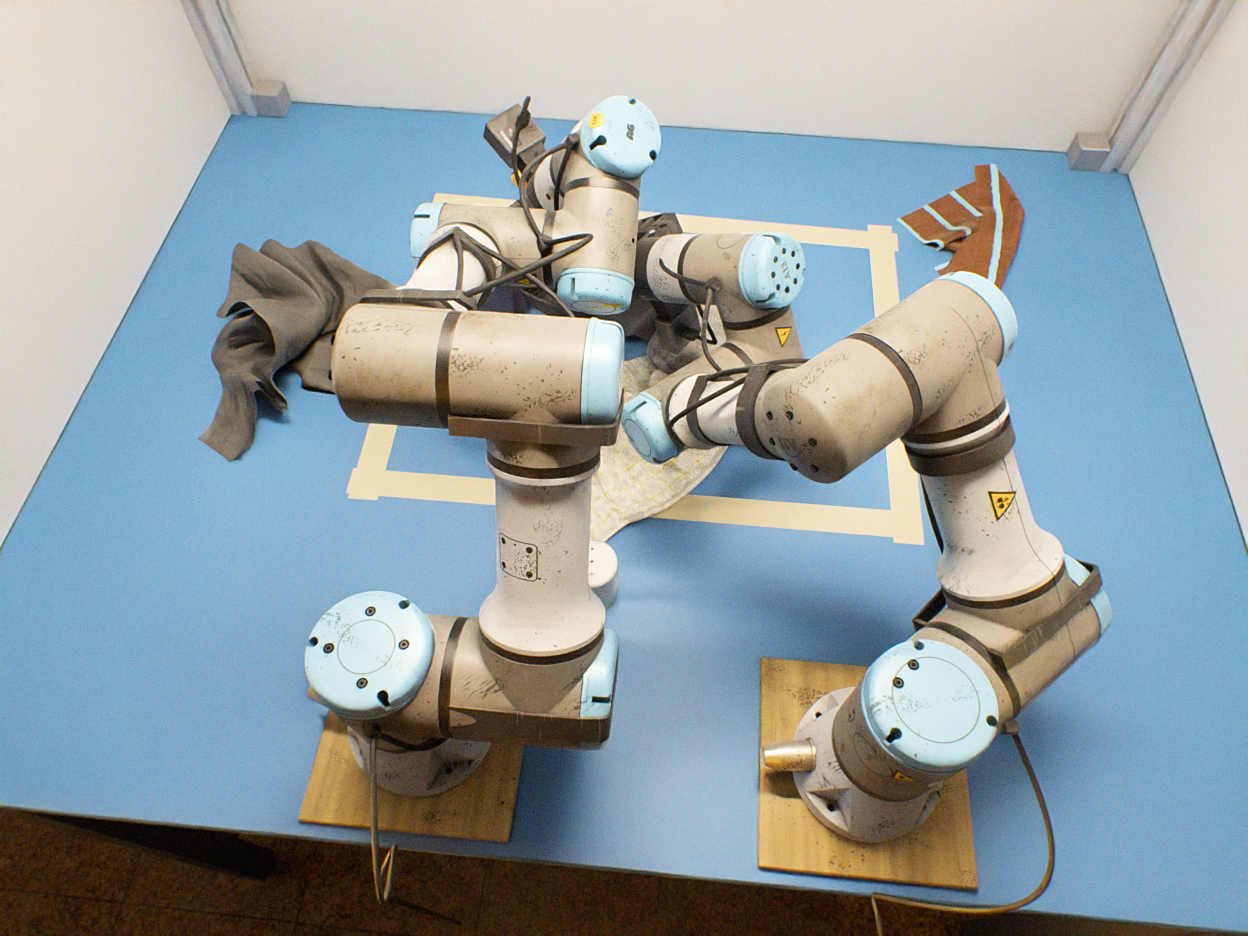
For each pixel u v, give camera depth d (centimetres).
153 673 79.9
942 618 64.0
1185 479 91.9
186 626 82.3
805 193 115.1
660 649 81.5
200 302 104.1
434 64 117.3
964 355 54.2
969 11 104.4
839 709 68.4
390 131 121.2
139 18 101.2
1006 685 59.8
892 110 116.9
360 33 114.4
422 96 121.8
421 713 59.6
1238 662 81.3
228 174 116.2
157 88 105.6
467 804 73.2
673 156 118.9
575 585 57.1
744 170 117.5
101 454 92.5
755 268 68.4
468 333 49.9
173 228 110.7
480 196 114.3
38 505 89.2
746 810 74.0
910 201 114.5
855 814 68.5
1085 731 77.7
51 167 89.2
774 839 72.0
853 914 142.6
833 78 113.7
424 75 118.9
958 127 118.2
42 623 82.4
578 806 74.0
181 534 87.5
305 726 77.4
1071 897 70.6
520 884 144.6
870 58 110.8
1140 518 89.4
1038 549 60.5
